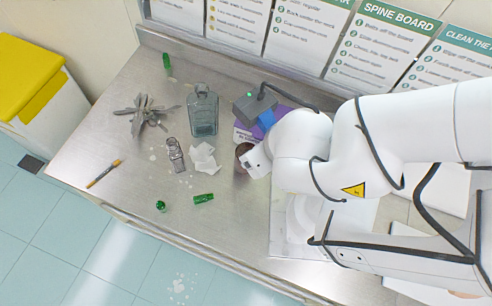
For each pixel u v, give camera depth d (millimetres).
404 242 308
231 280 1345
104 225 1412
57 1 909
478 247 249
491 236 251
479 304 631
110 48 1020
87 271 1318
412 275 307
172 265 1355
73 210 1432
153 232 1310
